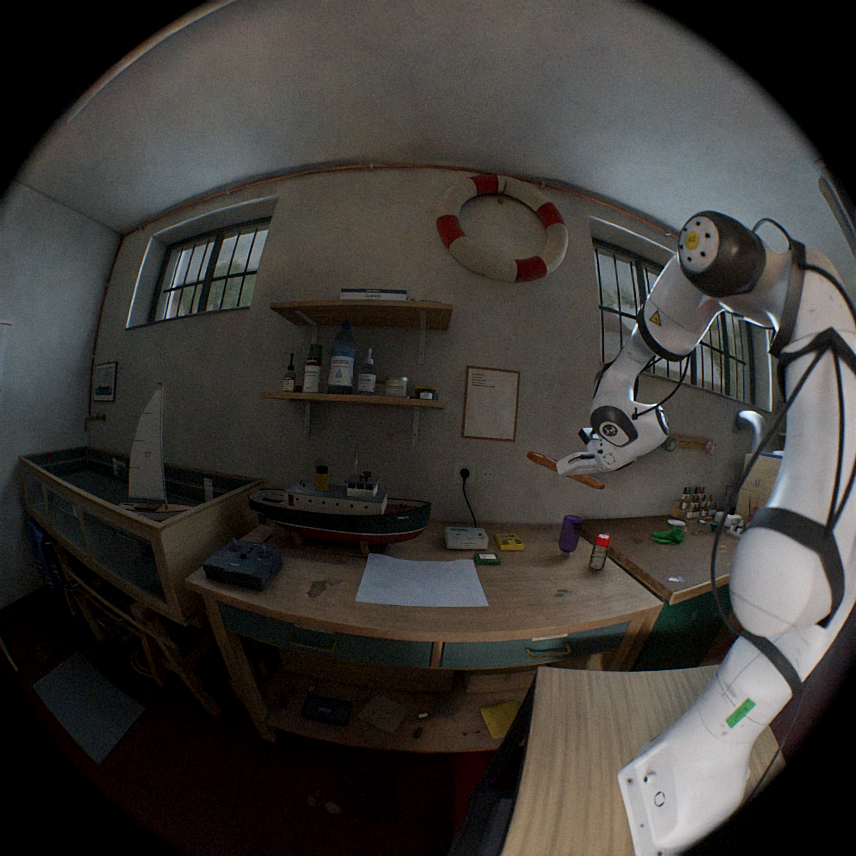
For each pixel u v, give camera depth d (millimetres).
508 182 879
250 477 1032
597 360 1042
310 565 672
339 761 560
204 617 609
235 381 1042
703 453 1081
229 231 1141
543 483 1083
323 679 821
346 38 262
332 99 537
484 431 1061
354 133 742
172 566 504
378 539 745
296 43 237
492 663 518
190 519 598
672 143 431
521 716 367
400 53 350
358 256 1003
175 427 1055
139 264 968
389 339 1034
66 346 764
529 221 988
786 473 109
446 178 967
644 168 640
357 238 995
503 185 891
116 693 389
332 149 826
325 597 549
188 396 1044
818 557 51
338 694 762
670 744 114
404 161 937
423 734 624
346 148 830
